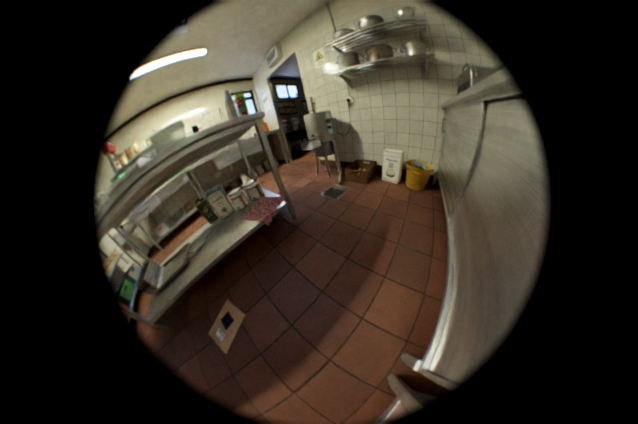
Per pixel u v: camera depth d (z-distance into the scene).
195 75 0.682
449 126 0.554
